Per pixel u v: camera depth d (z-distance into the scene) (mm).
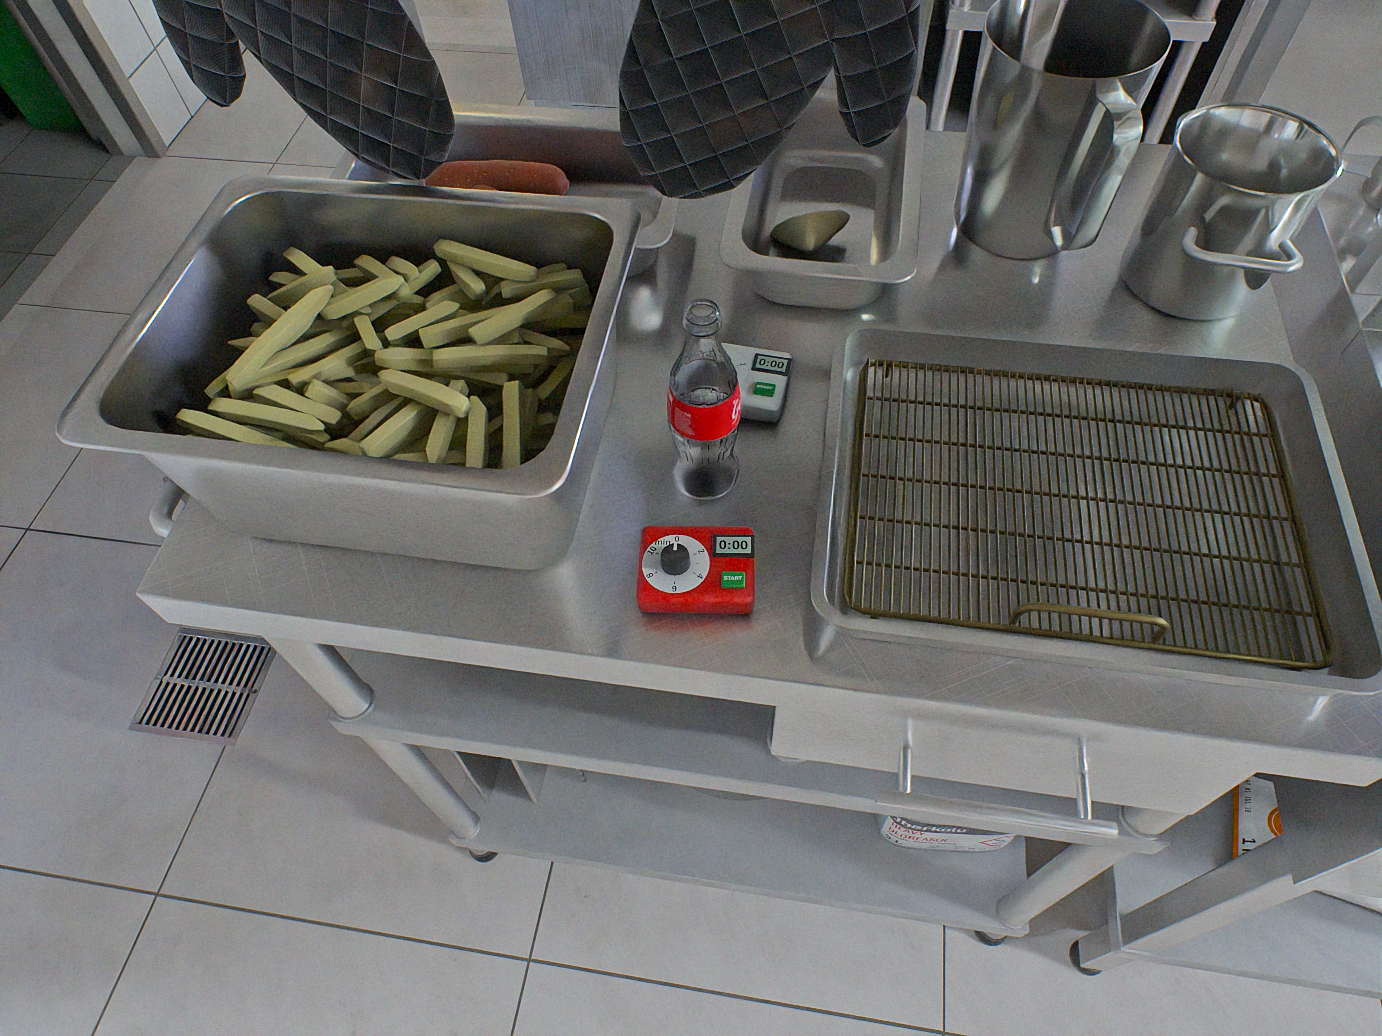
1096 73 782
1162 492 646
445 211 670
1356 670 572
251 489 597
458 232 683
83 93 2353
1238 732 570
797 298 780
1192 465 661
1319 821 741
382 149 655
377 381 664
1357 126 824
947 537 656
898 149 865
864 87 560
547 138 866
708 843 1287
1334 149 691
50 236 2319
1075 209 778
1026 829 846
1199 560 637
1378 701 578
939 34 2406
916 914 1225
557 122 859
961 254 829
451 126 639
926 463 694
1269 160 746
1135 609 618
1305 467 658
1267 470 655
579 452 626
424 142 645
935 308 791
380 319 678
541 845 1294
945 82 1954
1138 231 769
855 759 713
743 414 718
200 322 649
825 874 1258
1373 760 558
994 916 1220
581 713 909
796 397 739
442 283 725
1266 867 830
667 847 1286
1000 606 601
